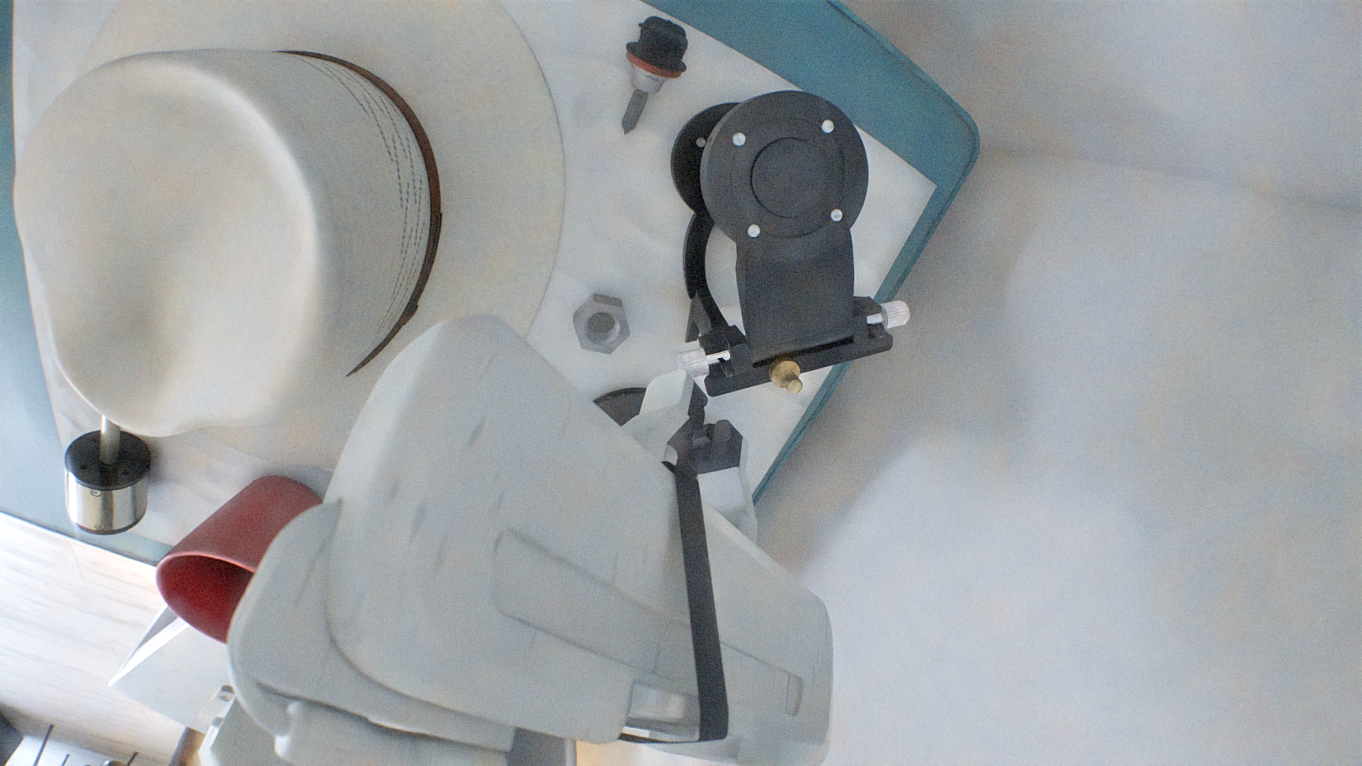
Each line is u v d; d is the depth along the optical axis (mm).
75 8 132
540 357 105
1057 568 277
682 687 116
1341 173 148
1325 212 172
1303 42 114
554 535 96
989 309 396
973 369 396
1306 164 162
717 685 107
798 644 175
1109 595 241
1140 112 230
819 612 197
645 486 124
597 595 105
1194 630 192
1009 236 392
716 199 181
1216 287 224
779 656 161
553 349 298
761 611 158
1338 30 100
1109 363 283
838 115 170
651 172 255
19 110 144
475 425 87
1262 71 141
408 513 72
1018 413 343
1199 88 178
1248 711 157
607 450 115
